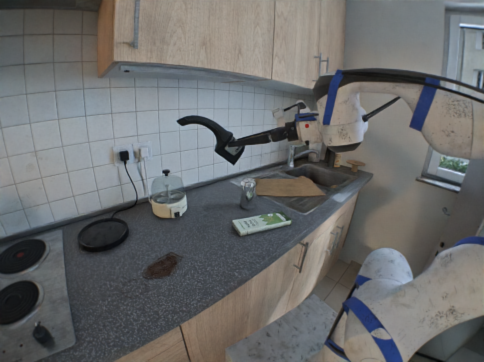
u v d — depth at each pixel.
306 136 0.515
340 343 0.321
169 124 0.892
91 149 0.688
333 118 0.401
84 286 0.429
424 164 1.248
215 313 0.563
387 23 1.087
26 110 0.488
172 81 0.836
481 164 0.672
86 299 0.395
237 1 0.576
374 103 1.335
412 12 0.941
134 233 0.671
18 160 0.507
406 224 1.328
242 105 1.157
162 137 0.887
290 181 1.214
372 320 0.221
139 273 0.504
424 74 0.225
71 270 0.468
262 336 0.533
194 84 0.914
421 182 1.203
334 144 0.425
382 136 1.352
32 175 0.553
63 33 0.489
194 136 1.002
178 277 0.508
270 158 1.482
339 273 1.649
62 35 0.489
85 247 0.545
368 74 0.310
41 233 0.590
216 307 0.557
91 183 0.720
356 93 0.372
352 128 0.395
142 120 0.800
